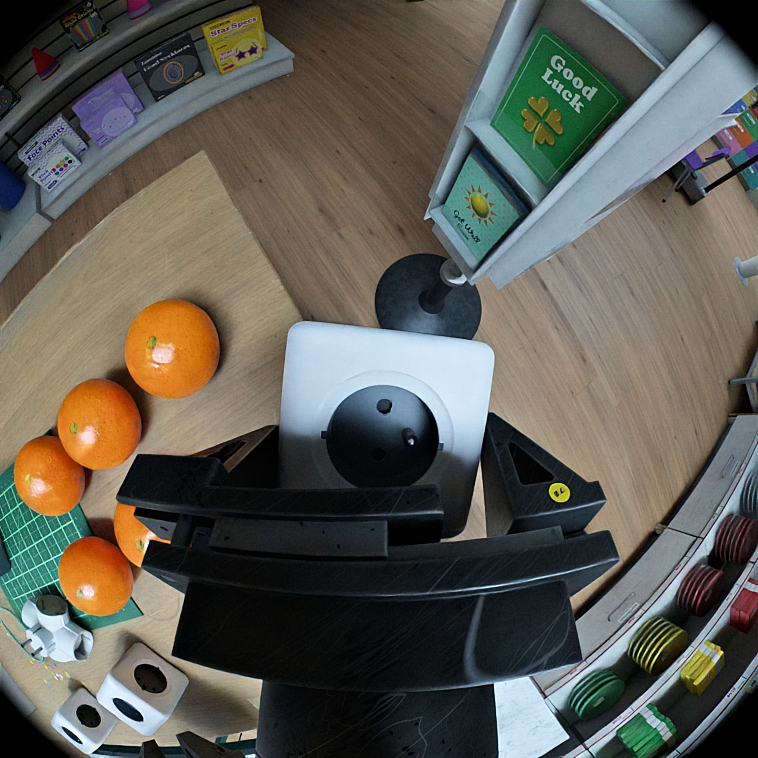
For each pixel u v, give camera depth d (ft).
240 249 0.891
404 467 0.411
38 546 0.715
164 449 0.822
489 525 0.364
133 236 0.864
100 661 0.693
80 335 0.820
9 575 0.665
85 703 0.575
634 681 2.543
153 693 0.568
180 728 0.691
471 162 1.395
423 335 0.355
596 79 0.617
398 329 3.826
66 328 0.815
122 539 0.557
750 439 3.445
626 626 2.804
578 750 1.636
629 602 3.139
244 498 0.226
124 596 0.632
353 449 0.409
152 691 0.599
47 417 0.781
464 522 0.369
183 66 3.220
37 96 1.785
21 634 0.630
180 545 0.194
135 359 0.605
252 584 0.174
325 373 0.347
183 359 0.643
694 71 0.340
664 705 1.694
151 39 2.813
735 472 3.305
